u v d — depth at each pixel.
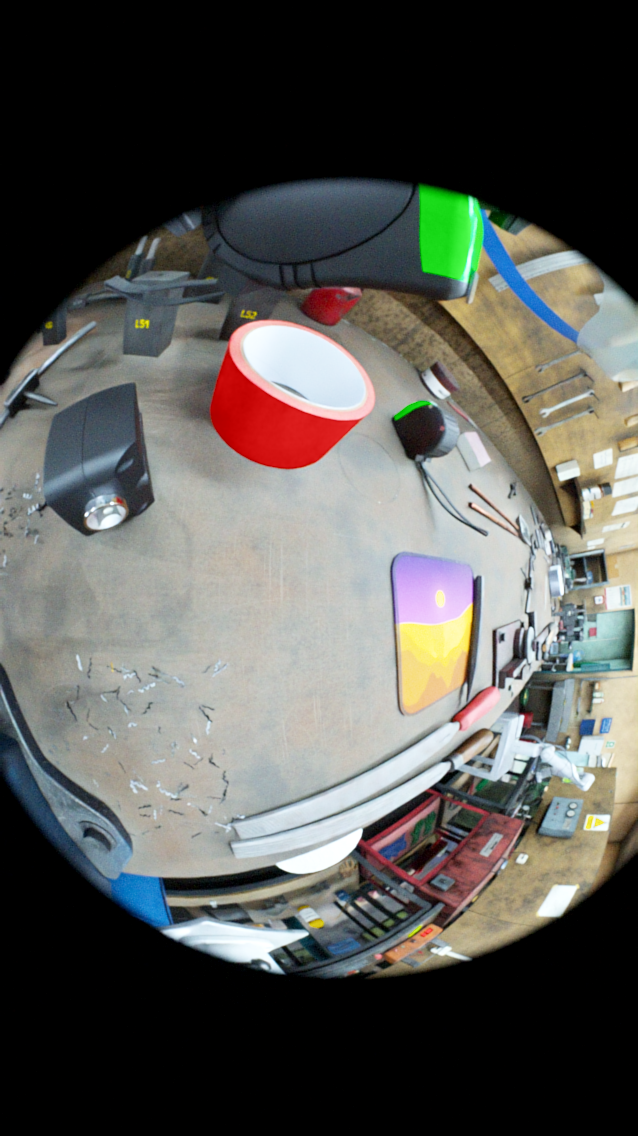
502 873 0.475
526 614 0.452
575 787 0.953
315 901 0.476
